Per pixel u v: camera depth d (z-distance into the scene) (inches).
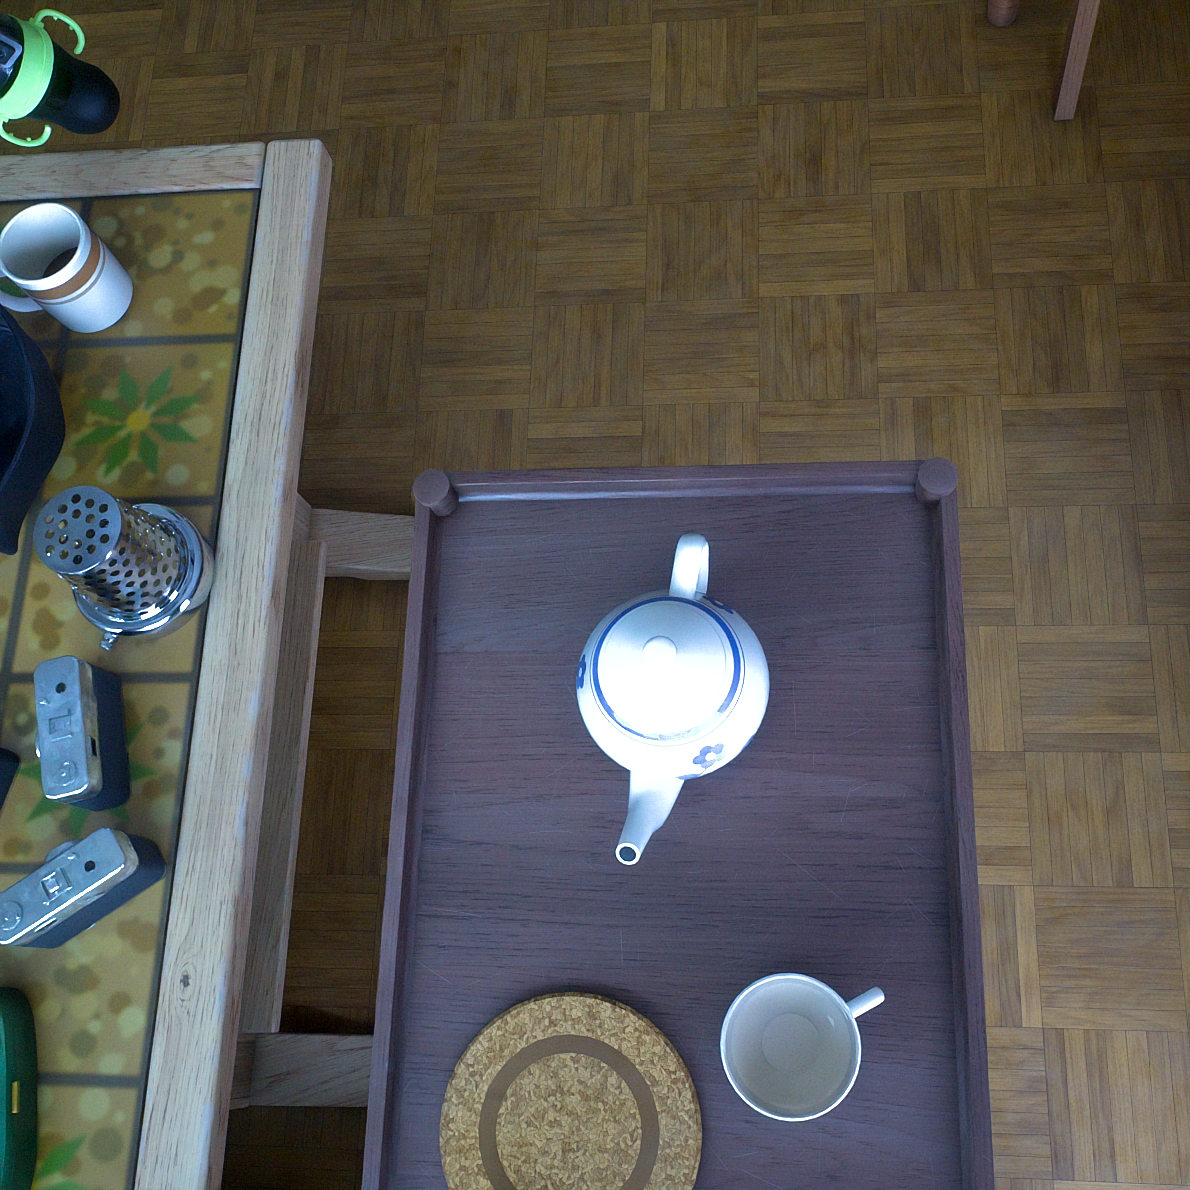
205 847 42.47
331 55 84.21
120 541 41.17
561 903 38.60
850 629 40.05
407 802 39.24
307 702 63.65
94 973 41.70
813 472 40.82
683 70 80.54
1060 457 70.04
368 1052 63.56
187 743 43.67
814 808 38.54
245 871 42.67
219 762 43.29
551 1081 36.68
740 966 37.45
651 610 36.18
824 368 73.31
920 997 36.61
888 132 77.43
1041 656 66.94
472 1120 36.62
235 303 48.71
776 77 79.56
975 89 77.60
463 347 76.53
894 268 74.67
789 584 40.72
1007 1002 62.17
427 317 77.44
